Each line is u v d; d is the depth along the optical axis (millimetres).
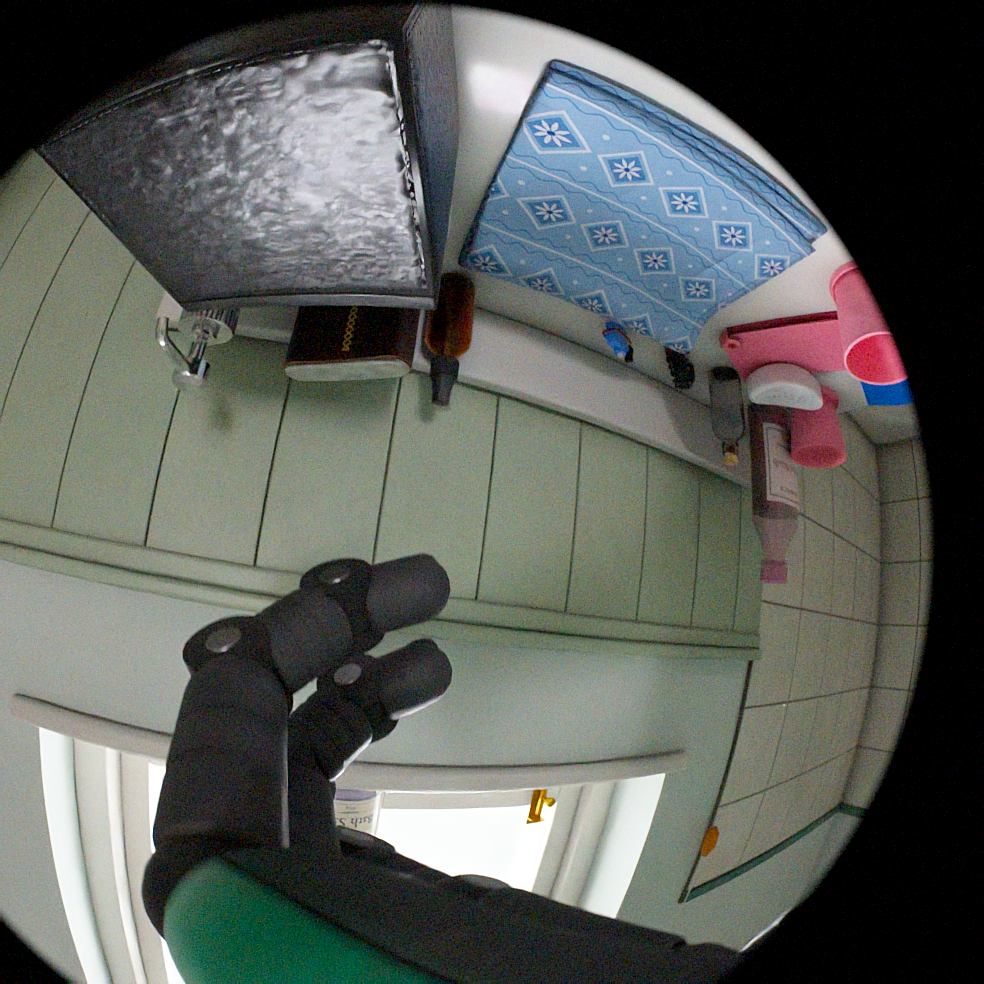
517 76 156
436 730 429
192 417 380
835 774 636
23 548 325
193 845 56
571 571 456
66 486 349
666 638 476
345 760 123
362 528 409
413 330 313
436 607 131
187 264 174
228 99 84
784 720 560
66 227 347
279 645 110
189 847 56
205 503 380
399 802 526
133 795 482
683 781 505
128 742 347
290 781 103
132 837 475
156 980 448
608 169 203
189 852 55
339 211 140
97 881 407
